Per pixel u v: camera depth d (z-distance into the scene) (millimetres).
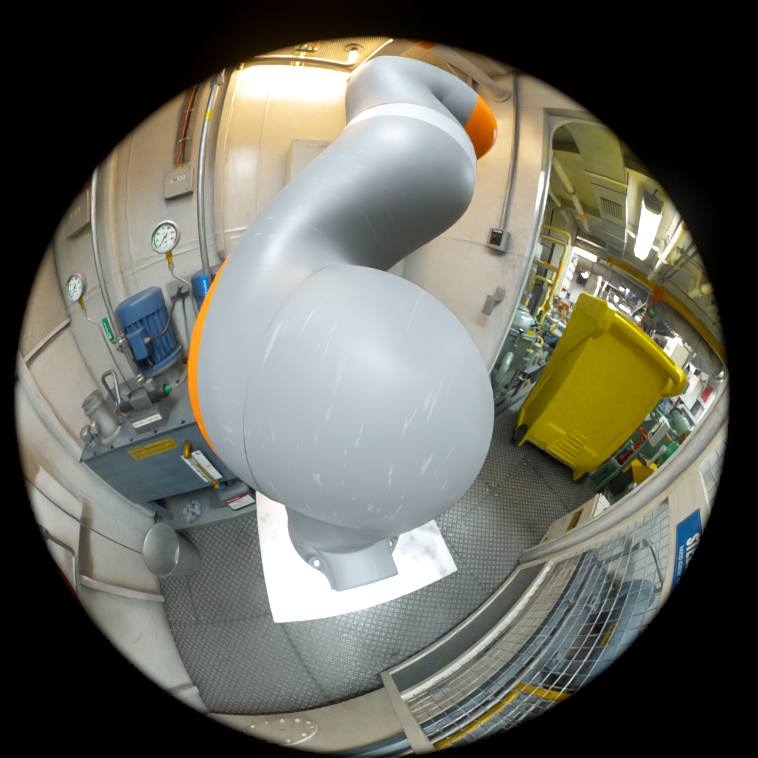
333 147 69
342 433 65
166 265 503
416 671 330
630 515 278
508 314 706
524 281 609
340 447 66
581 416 973
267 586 261
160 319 492
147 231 343
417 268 1040
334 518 87
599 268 1851
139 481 498
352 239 109
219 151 278
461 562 847
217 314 78
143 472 496
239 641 396
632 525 234
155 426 470
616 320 529
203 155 164
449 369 72
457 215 121
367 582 200
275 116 268
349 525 94
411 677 299
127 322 360
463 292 843
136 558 393
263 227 81
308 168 75
